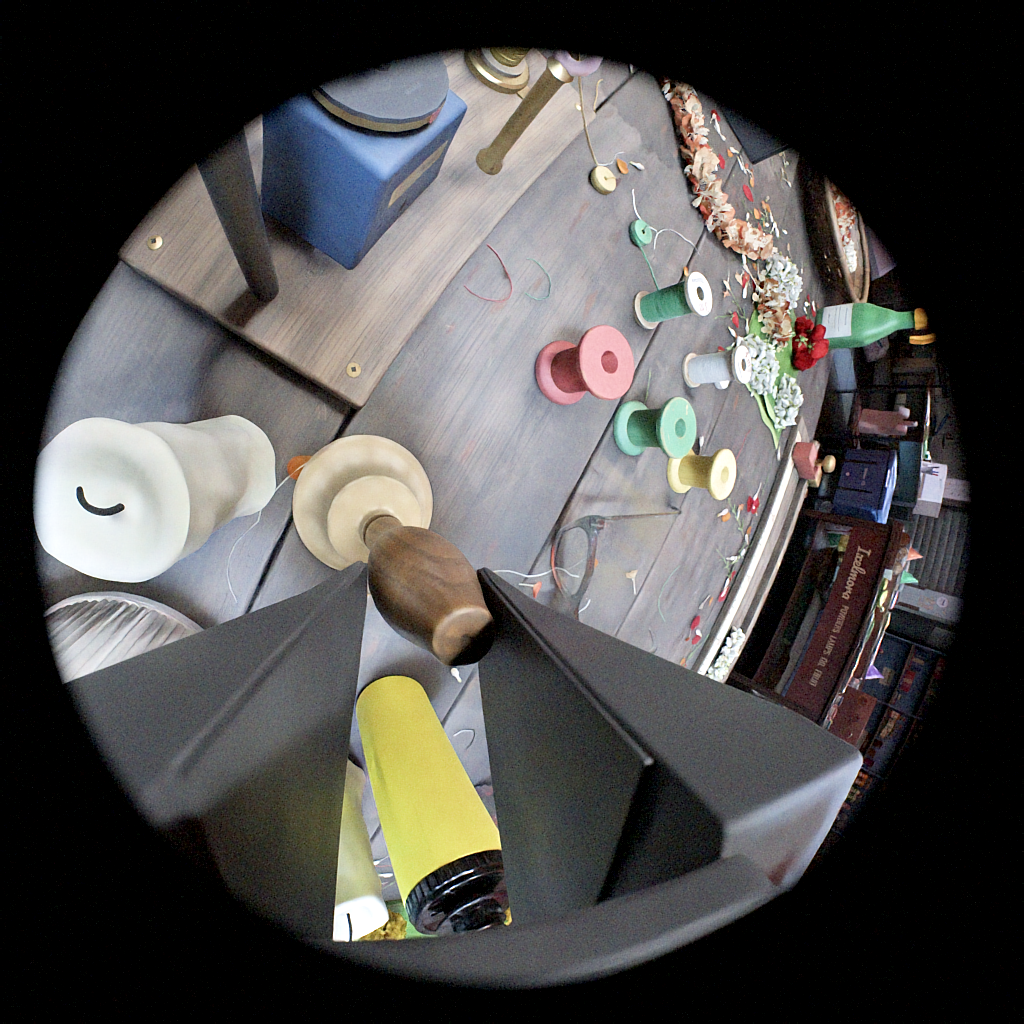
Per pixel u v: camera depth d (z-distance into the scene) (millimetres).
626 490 300
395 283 165
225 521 129
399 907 278
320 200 115
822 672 1765
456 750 270
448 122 101
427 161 118
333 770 51
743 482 405
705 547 385
